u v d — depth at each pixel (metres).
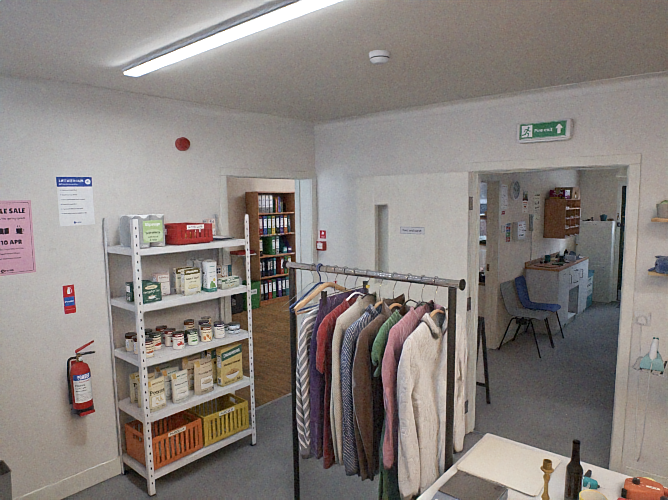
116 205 3.068
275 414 4.070
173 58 2.219
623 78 2.750
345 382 1.845
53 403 2.838
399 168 3.880
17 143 2.611
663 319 2.772
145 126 3.184
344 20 1.869
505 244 5.839
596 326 6.674
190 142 3.456
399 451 1.713
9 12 1.699
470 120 3.449
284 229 8.560
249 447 3.521
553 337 6.189
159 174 3.286
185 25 1.892
